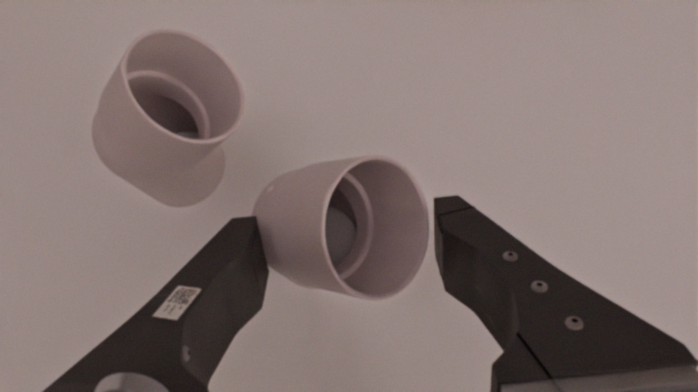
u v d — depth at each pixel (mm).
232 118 191
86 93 261
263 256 174
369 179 181
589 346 104
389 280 167
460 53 255
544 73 249
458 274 152
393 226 182
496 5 263
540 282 122
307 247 148
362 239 190
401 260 172
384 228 185
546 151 237
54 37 273
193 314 131
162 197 221
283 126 248
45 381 217
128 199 241
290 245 156
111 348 120
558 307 115
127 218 238
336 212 233
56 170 248
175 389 107
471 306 152
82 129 254
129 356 117
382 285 165
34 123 257
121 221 238
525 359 103
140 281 229
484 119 243
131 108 160
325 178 150
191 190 223
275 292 224
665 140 235
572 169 233
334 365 213
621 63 248
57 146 252
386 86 252
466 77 251
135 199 241
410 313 218
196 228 235
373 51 258
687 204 225
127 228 237
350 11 267
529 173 234
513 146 238
